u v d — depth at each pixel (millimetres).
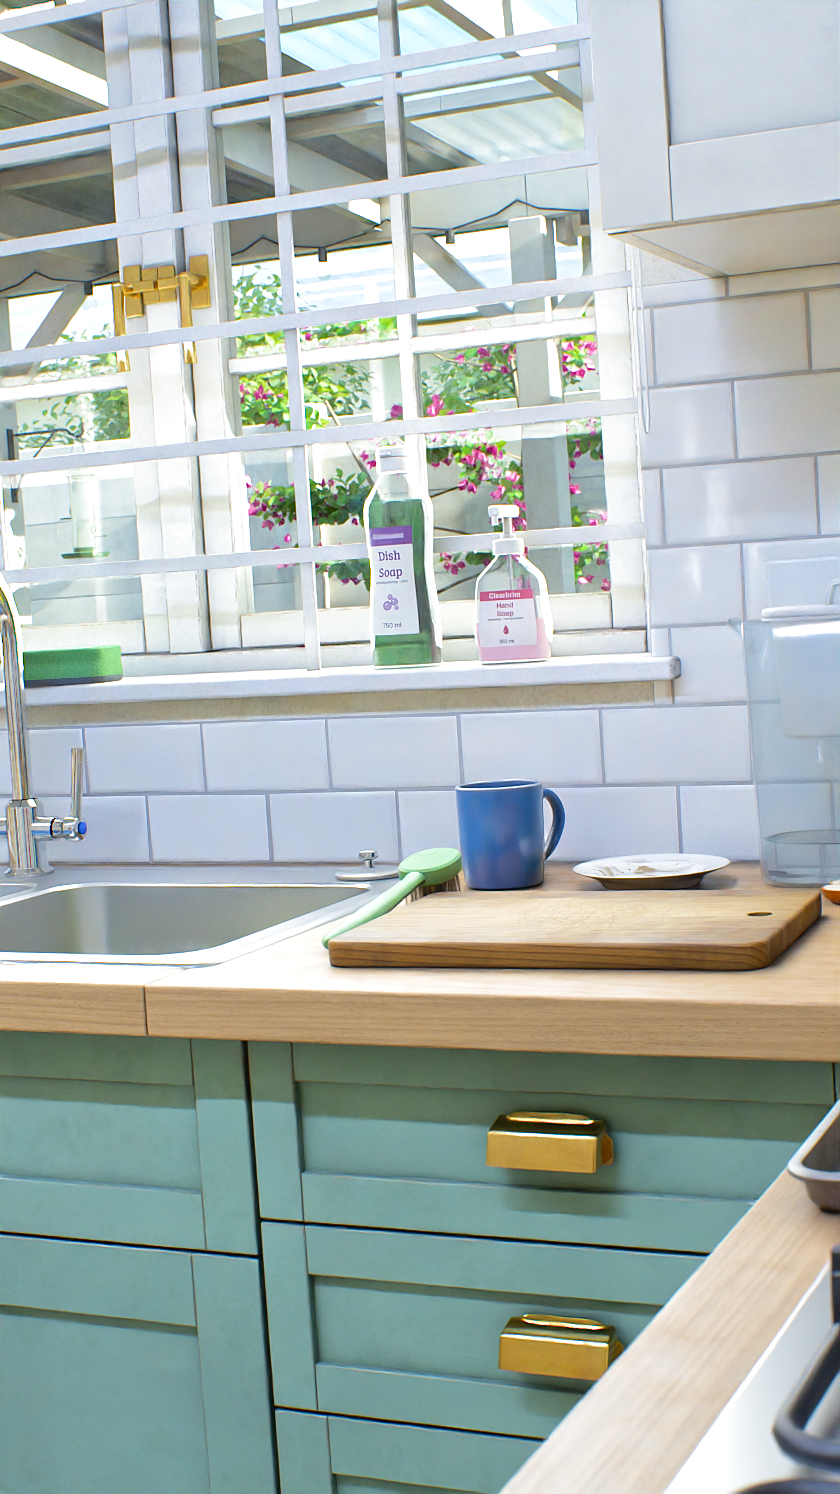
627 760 2005
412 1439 1515
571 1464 647
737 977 1411
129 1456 1633
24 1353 1666
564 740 2030
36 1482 1675
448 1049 1472
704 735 1971
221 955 1608
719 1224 1399
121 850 2258
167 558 2257
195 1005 1508
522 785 1938
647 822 2003
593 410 2038
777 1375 693
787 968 1431
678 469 1957
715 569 1950
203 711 2204
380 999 1444
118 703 2248
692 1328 758
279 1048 1529
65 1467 1661
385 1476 1527
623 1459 648
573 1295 1449
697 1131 1407
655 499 1968
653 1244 1420
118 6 2217
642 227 1633
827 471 1897
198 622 2335
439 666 2085
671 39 1607
